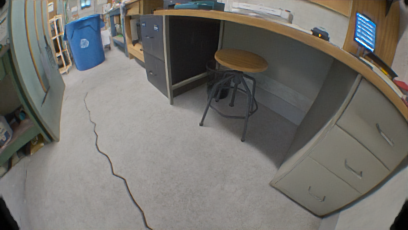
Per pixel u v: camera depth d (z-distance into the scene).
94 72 1.596
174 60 1.021
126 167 0.666
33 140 0.499
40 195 0.267
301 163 0.433
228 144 0.866
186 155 0.784
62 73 1.619
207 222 0.486
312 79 0.762
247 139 0.904
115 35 2.551
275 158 0.781
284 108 1.073
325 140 0.332
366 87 0.183
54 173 0.459
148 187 0.599
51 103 0.718
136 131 0.887
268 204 0.548
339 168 0.299
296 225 0.418
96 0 3.071
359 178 0.204
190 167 0.723
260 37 0.927
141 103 1.128
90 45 1.520
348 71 0.280
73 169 0.548
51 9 1.083
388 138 0.114
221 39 1.174
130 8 1.203
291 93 0.975
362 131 0.215
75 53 1.425
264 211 0.519
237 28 1.029
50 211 0.241
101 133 0.824
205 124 0.995
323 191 0.368
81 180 0.516
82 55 1.494
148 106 1.105
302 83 0.832
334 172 0.318
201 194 0.602
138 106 1.095
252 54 0.803
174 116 1.037
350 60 0.187
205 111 0.909
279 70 0.932
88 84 1.335
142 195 0.557
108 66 1.751
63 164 0.542
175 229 0.445
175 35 0.907
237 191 0.619
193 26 0.972
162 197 0.568
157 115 1.031
